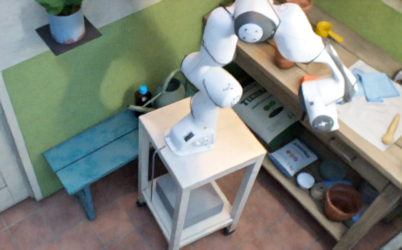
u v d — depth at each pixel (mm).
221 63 1500
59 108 2156
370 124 1844
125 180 2687
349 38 2168
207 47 1473
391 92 1946
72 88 2112
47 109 2112
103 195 2627
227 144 1859
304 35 1348
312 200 2343
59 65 1960
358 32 2202
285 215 2530
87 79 2130
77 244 2445
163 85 2258
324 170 2446
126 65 2227
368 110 1889
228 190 2634
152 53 2281
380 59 2077
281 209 2553
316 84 1511
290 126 2556
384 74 1998
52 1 1475
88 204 2387
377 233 2455
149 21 2103
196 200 2242
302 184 2391
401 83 1983
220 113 1961
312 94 1511
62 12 1607
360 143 1789
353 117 1868
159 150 1851
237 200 2165
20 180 2461
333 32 2196
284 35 1351
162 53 2330
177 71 2238
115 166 2234
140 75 2350
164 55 2351
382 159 1741
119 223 2516
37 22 1735
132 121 2408
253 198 2599
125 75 2277
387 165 1724
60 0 1486
